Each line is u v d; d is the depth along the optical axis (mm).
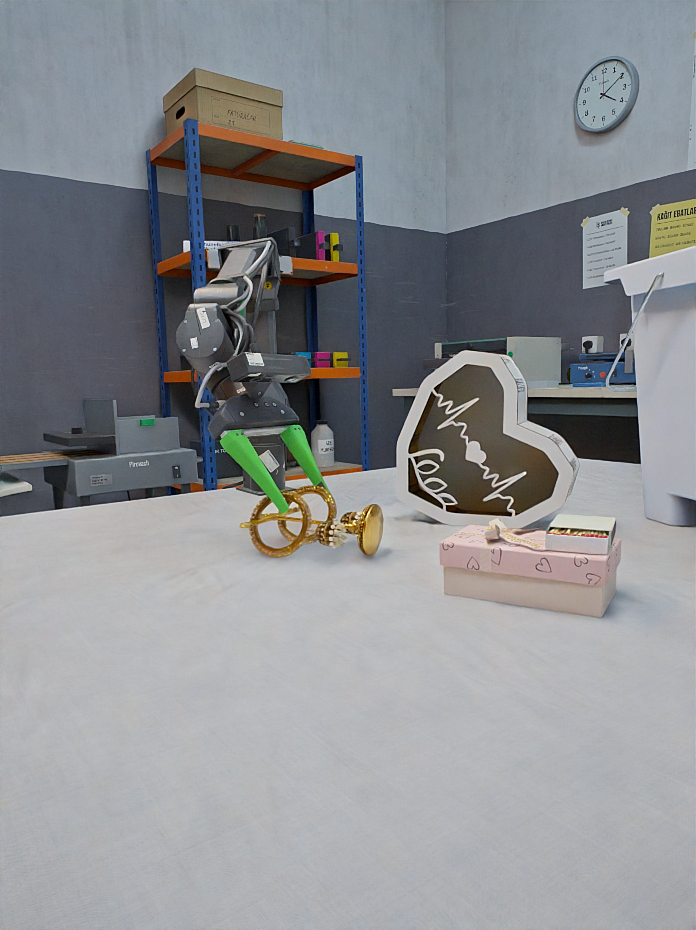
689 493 826
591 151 2881
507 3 3148
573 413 2277
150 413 2732
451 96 3480
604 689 429
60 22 2406
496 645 503
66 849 294
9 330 2399
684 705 406
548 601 574
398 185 3384
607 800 318
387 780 338
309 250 2773
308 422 3193
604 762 349
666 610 566
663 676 445
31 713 418
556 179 3032
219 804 323
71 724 403
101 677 466
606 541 552
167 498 1181
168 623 567
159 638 535
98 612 600
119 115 2555
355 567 720
